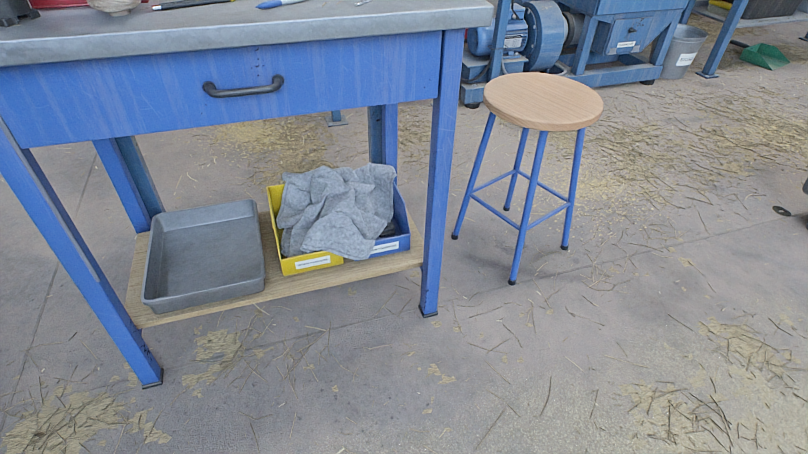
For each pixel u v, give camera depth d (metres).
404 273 1.468
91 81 0.685
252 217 1.369
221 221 1.349
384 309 1.354
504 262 1.517
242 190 1.786
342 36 0.716
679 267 1.519
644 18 2.348
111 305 0.952
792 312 1.384
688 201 1.802
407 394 1.149
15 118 0.684
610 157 2.040
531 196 1.265
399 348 1.252
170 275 1.183
